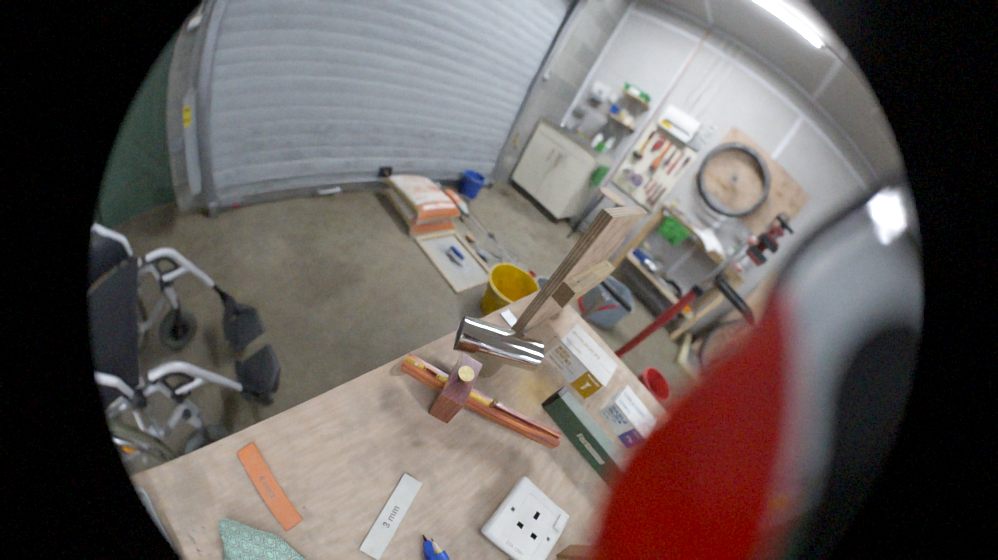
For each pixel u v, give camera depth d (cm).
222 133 86.6
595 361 44.4
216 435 51.1
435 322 138.4
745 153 177.6
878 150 58.3
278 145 118.3
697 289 119.4
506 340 35.3
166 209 89.0
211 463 15.7
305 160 137.8
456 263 176.6
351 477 23.4
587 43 208.9
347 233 151.1
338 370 99.7
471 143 224.2
